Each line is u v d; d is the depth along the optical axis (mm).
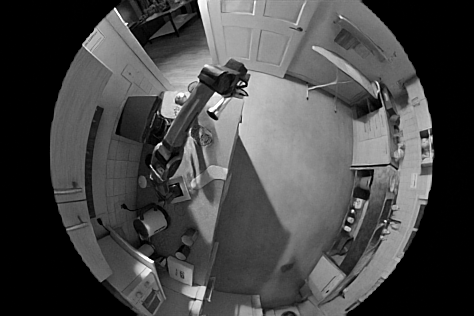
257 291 1301
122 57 249
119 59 238
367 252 564
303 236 1466
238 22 824
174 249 592
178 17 1569
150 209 561
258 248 1445
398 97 573
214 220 628
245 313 710
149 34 1708
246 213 1505
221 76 253
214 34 1071
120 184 472
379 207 699
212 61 1672
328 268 995
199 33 1860
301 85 1713
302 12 481
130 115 348
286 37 915
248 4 546
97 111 235
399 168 671
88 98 84
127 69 326
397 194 593
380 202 712
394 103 651
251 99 1662
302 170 1573
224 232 1469
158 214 555
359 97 1375
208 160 662
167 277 500
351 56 761
